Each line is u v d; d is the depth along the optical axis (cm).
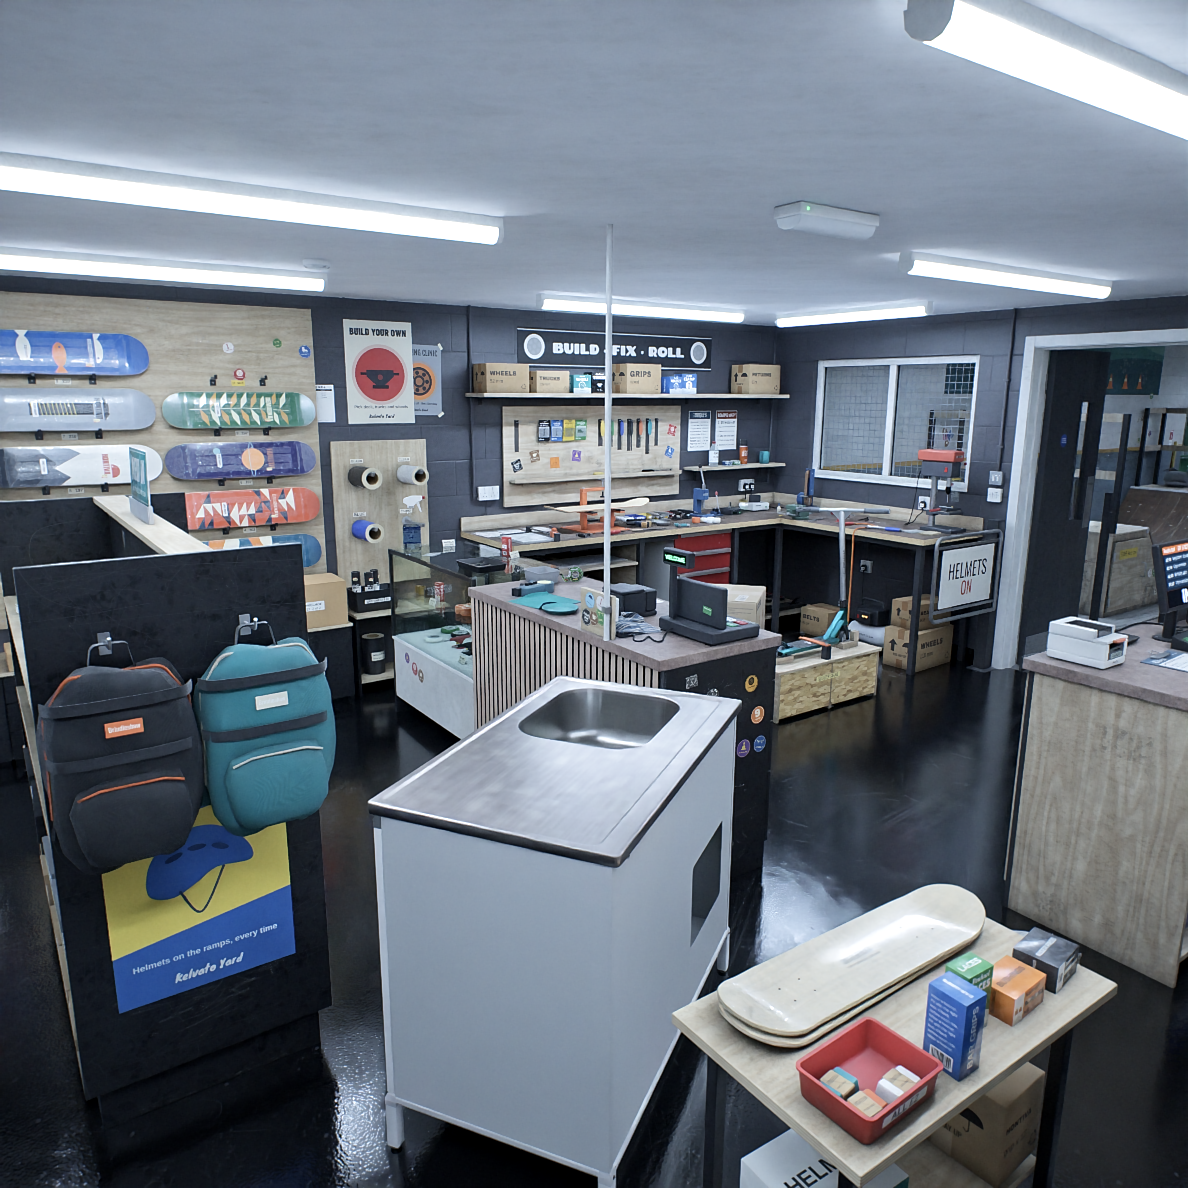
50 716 178.7
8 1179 207.1
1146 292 474.2
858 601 687.3
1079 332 529.8
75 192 216.4
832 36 137.7
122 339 450.6
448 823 189.0
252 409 490.4
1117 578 732.7
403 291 485.2
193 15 131.2
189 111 176.1
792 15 130.1
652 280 433.1
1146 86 146.6
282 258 368.2
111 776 186.3
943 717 506.8
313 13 130.3
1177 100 153.0
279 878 231.9
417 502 485.9
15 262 344.7
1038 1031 167.4
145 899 213.4
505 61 148.6
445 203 259.9
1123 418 703.5
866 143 196.0
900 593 655.0
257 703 200.8
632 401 645.9
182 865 217.0
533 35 137.8
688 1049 249.0
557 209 267.5
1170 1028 258.4
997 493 580.6
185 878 218.0
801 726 491.9
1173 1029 258.0
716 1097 172.1
